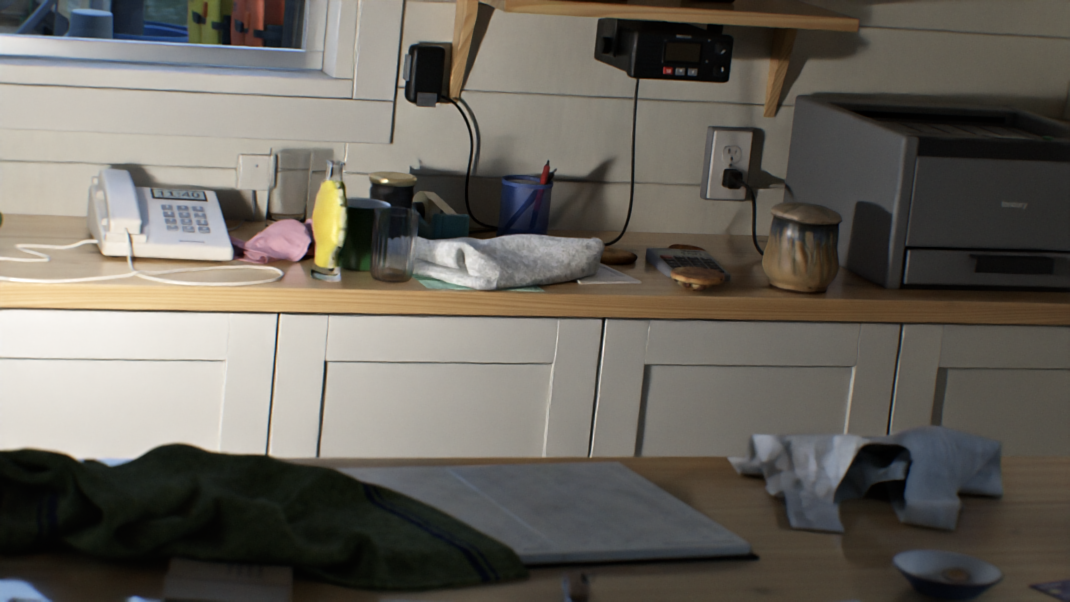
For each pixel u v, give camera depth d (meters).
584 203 4.774
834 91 4.894
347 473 3.042
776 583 2.864
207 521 2.740
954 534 3.103
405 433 4.255
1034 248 4.625
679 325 4.368
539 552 2.836
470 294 4.211
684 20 4.497
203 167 4.533
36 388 4.037
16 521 2.729
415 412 4.253
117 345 4.057
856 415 4.516
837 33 4.871
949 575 2.911
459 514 2.936
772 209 4.460
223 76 4.490
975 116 4.908
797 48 4.850
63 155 4.440
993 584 2.861
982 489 3.259
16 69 4.371
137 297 4.030
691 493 3.155
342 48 4.562
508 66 4.670
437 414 4.267
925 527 3.118
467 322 4.241
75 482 2.757
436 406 4.263
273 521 2.732
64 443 4.070
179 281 4.060
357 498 2.922
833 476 3.192
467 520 2.918
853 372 4.500
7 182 4.418
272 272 4.202
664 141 4.801
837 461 3.204
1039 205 4.609
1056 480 3.372
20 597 2.589
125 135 4.468
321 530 2.787
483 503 2.984
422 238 4.318
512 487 3.054
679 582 2.834
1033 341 4.603
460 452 4.294
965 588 2.845
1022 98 5.029
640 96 4.766
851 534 3.062
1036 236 4.621
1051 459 3.467
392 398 4.235
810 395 4.487
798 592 2.842
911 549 3.030
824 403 4.500
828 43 4.869
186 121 4.485
